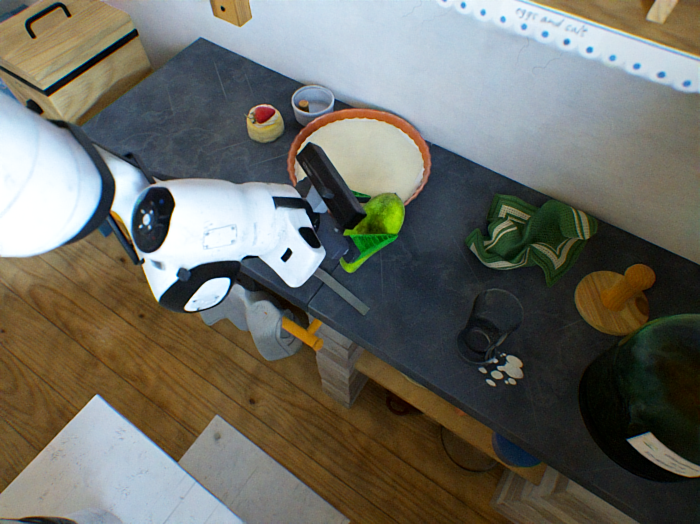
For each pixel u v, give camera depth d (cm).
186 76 111.4
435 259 85.0
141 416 151.7
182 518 66.8
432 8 77.6
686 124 68.3
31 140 31.6
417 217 89.9
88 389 156.3
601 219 90.0
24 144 31.0
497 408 71.3
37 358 161.9
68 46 106.5
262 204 52.1
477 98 85.6
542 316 79.1
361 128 97.2
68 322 168.8
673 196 77.9
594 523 92.5
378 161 92.5
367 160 92.6
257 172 95.9
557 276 82.2
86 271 179.7
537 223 84.4
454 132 94.9
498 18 47.1
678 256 85.2
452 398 73.0
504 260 81.8
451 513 137.2
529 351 75.9
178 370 159.6
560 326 78.2
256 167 96.6
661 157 74.1
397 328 78.1
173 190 45.9
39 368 160.1
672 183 76.3
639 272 70.5
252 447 145.6
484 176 95.1
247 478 141.1
